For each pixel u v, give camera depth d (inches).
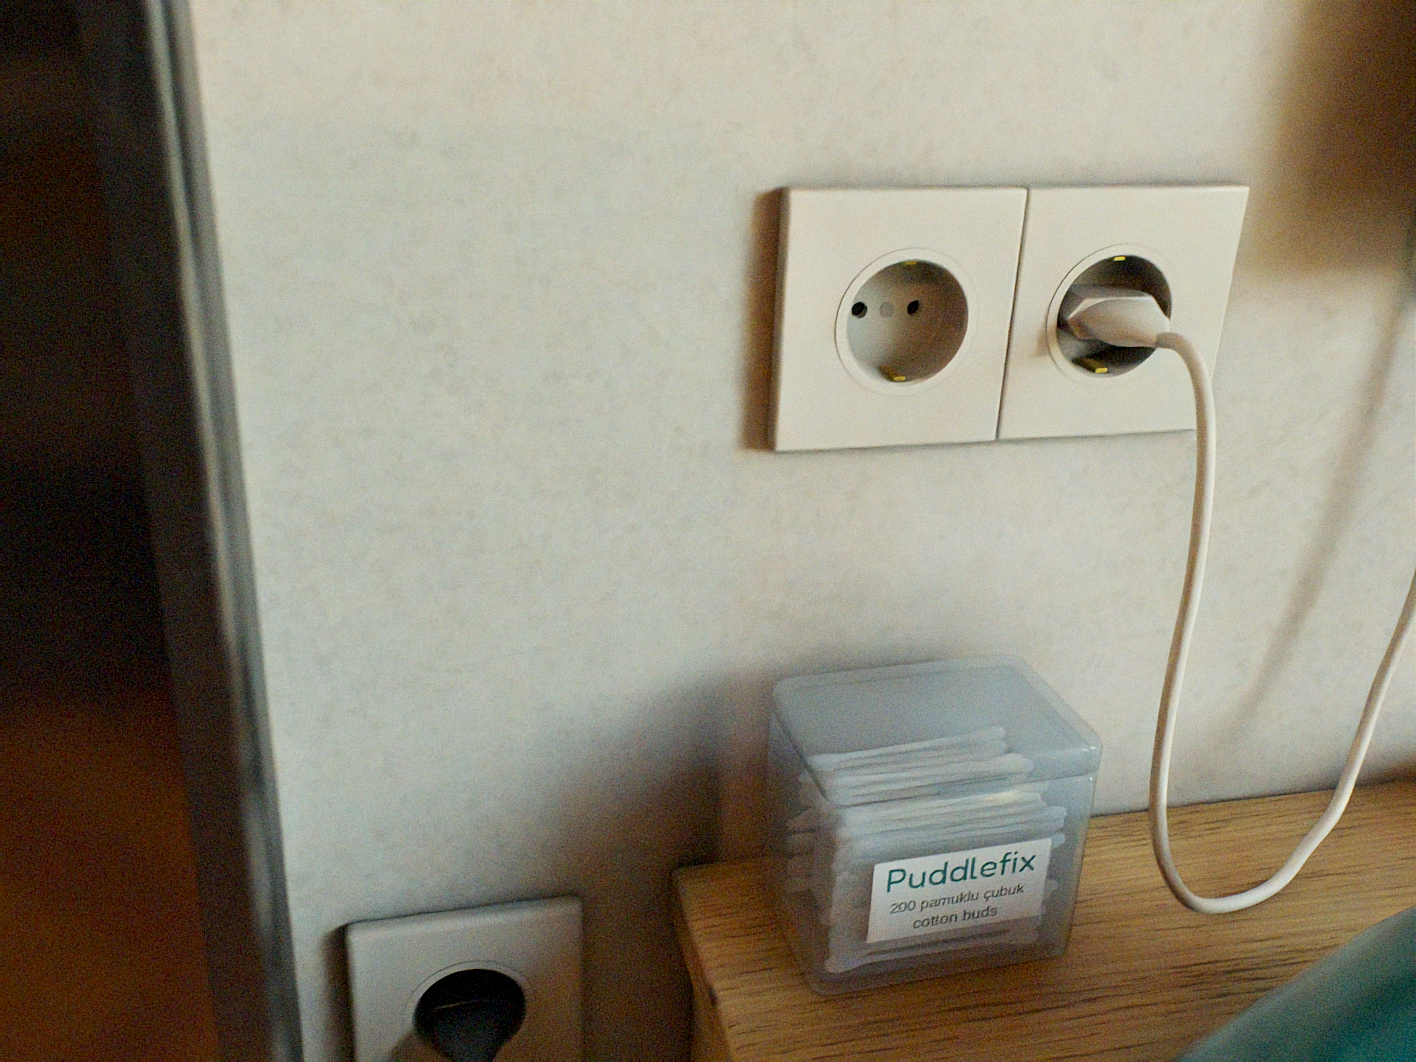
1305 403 19.16
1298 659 21.01
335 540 16.57
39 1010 8.28
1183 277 17.51
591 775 18.79
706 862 19.86
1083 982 17.67
